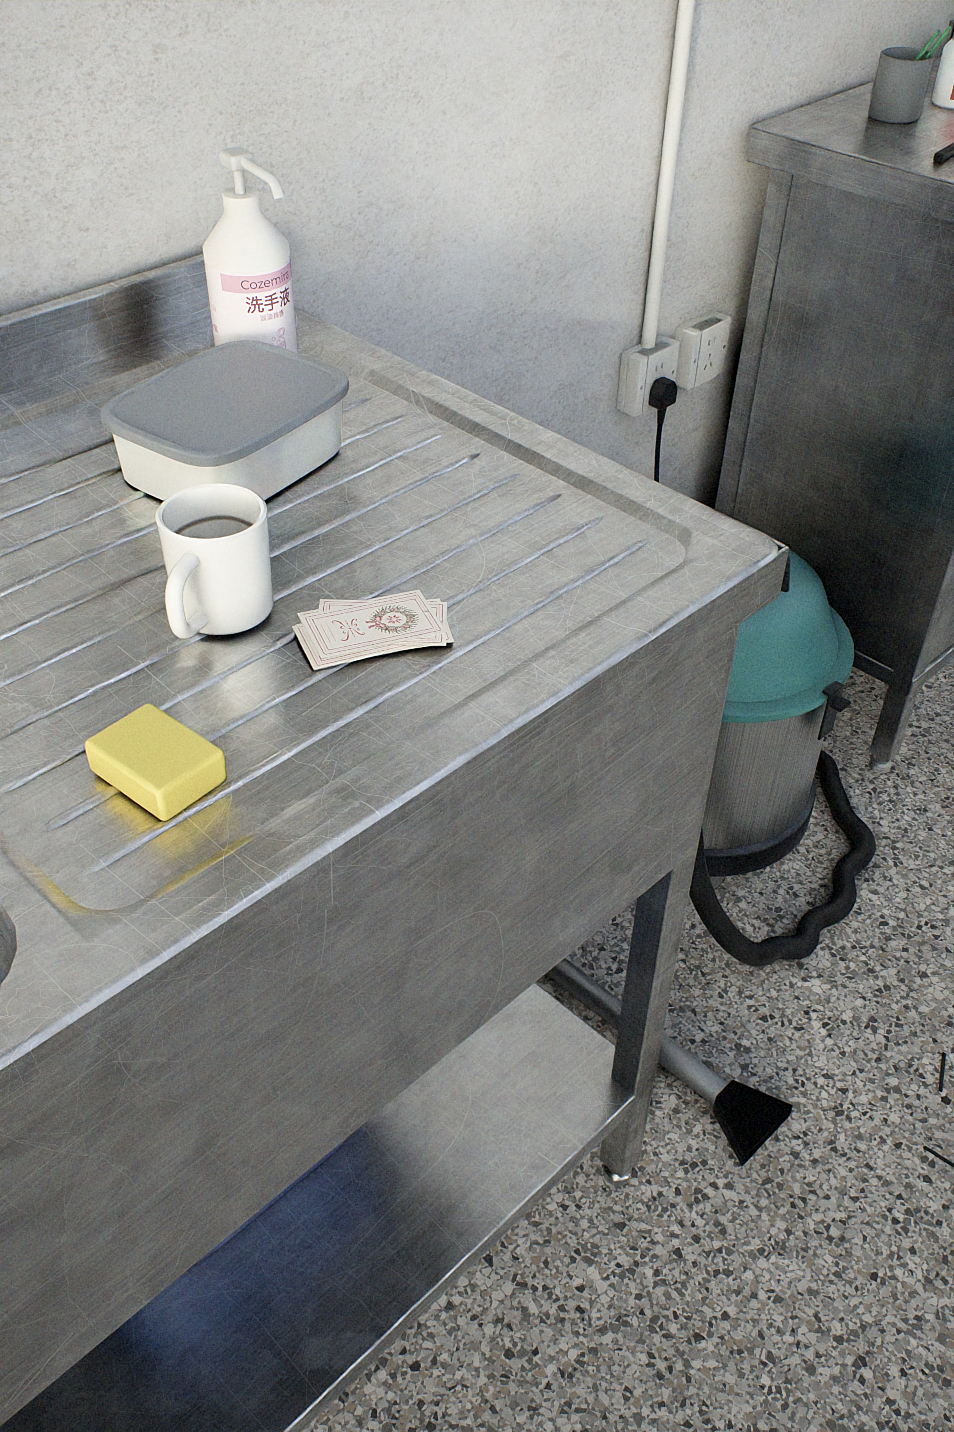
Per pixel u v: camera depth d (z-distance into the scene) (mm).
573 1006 1749
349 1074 886
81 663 859
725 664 1004
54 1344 783
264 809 760
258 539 848
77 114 1090
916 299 1688
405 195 1385
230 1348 1209
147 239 1191
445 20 1314
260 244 1077
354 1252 1279
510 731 809
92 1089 688
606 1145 1515
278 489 1020
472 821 840
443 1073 1434
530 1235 1506
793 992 1774
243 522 891
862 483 1875
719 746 1689
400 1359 1399
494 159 1452
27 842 737
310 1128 883
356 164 1319
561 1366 1397
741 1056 1695
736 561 951
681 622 903
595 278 1680
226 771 770
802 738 1719
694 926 1859
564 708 843
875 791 2076
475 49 1359
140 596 917
